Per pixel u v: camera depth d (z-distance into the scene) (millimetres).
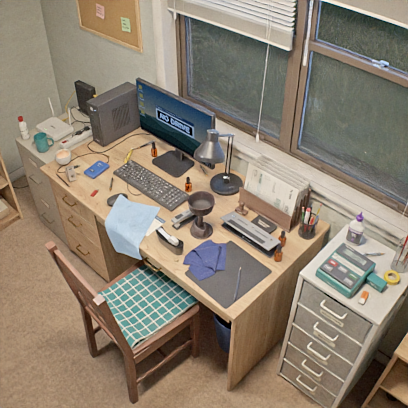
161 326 2110
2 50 3012
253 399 2309
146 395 2333
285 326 2512
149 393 2341
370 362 2351
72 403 2293
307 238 2105
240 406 2282
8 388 2342
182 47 2433
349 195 2064
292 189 2048
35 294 2808
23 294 2807
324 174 2173
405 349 1836
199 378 2403
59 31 3056
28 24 3062
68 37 3013
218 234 2146
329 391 2130
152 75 2585
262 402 2295
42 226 3240
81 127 2853
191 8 2145
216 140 1969
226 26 2055
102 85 3018
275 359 2476
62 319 2677
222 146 2457
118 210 2262
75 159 2574
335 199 2051
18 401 2289
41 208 3102
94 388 2359
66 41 3058
